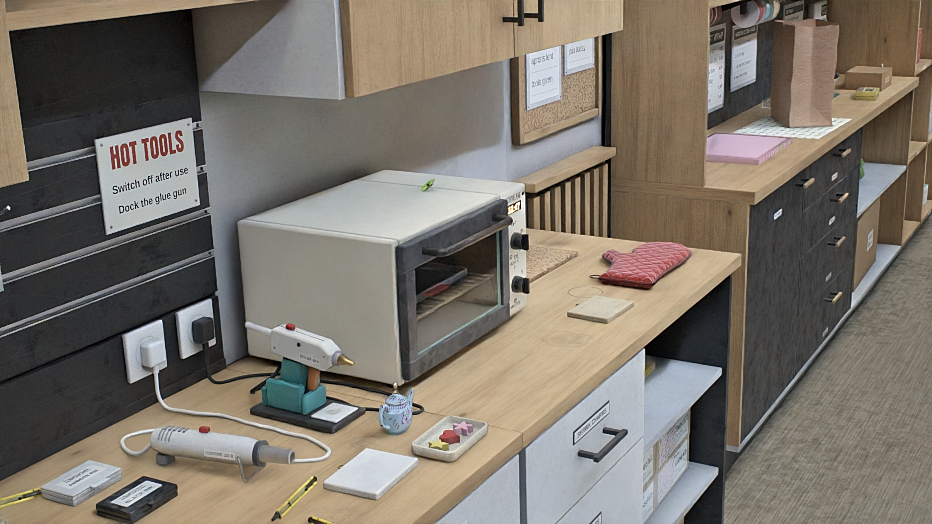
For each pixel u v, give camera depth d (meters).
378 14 1.869
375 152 2.468
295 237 2.000
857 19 5.319
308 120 2.261
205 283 2.051
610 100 3.436
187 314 2.008
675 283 2.519
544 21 2.364
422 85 2.594
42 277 1.745
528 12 2.301
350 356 2.007
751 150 3.737
